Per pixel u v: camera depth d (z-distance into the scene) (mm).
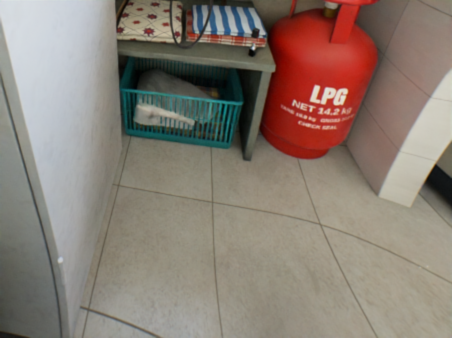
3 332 706
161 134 1136
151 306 738
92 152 690
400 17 884
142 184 1001
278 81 991
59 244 528
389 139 907
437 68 772
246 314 736
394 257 856
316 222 891
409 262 856
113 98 857
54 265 548
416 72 822
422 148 856
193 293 755
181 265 799
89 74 624
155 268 794
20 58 361
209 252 823
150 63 1499
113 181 1013
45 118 439
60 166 509
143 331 712
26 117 386
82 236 658
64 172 528
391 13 921
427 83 794
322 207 926
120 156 1097
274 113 1038
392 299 799
